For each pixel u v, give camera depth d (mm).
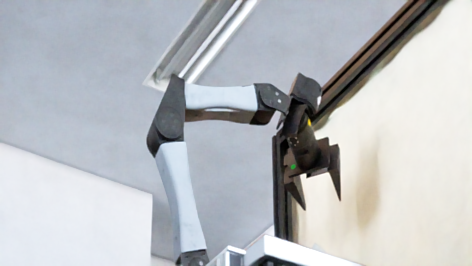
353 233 2039
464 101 1769
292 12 4438
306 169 1859
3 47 4659
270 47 4667
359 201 2050
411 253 1837
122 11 4431
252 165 5642
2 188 5314
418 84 1926
